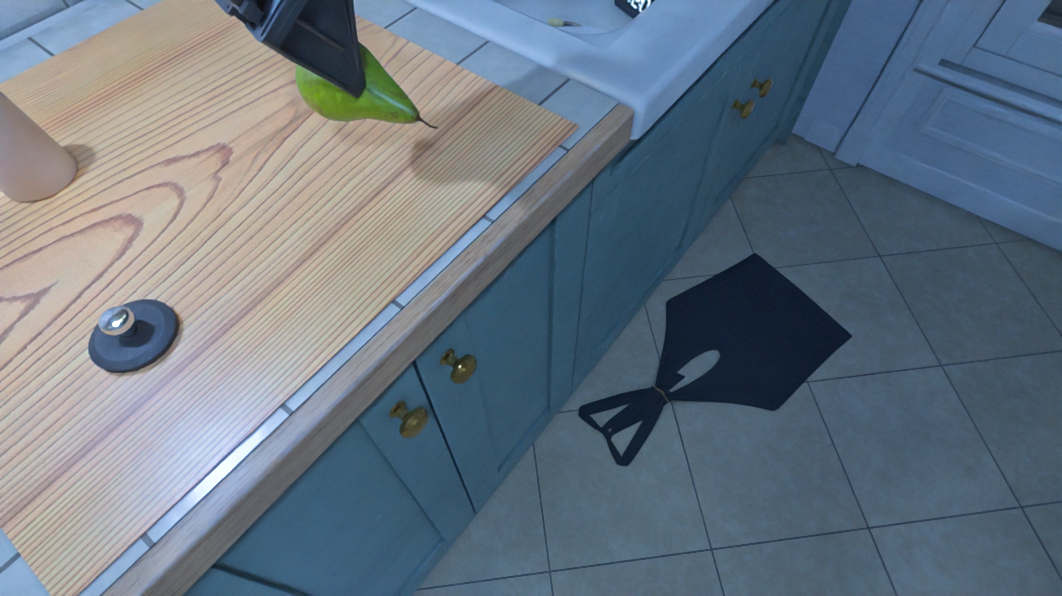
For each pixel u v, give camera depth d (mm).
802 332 1449
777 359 1410
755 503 1231
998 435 1302
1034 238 1596
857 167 1758
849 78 1621
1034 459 1272
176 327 432
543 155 529
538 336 846
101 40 638
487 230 484
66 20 663
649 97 572
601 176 693
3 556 352
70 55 624
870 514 1215
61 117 569
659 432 1319
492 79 592
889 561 1166
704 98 866
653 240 1109
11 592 342
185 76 601
